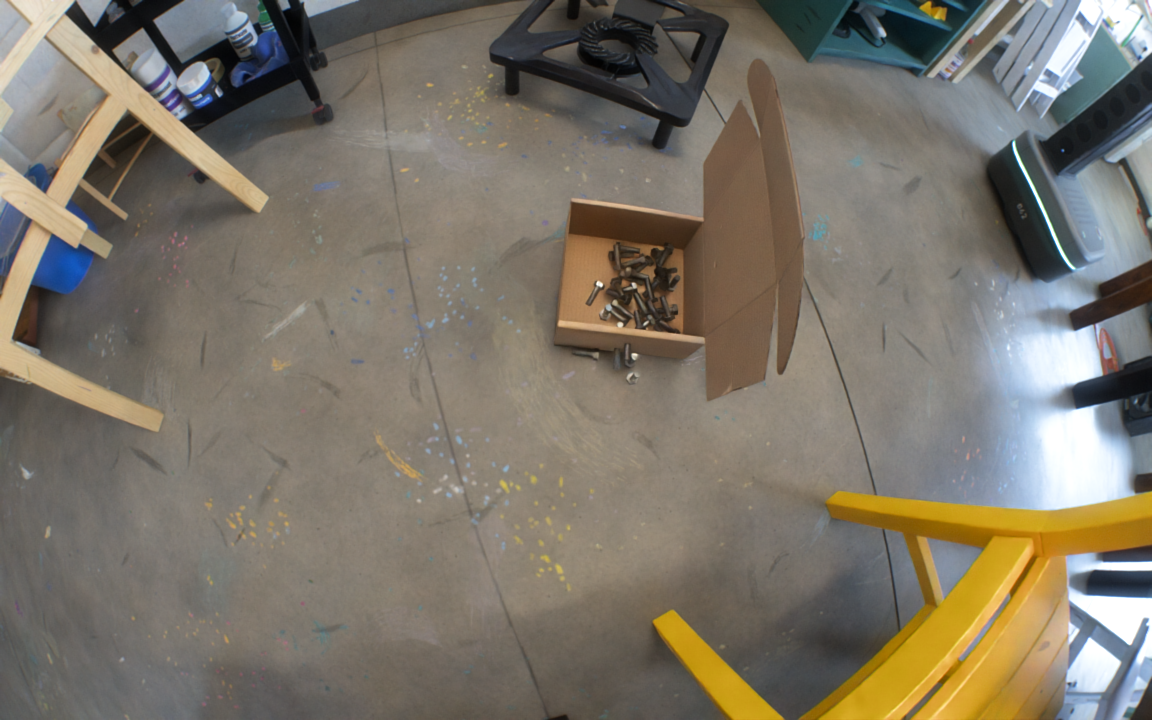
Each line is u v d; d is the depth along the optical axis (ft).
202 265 2.322
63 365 2.032
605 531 2.223
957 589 1.082
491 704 1.958
